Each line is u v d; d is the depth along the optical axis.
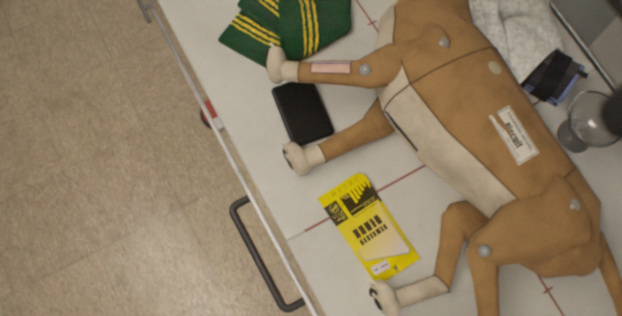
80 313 1.620
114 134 1.810
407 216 0.926
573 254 0.777
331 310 0.874
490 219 0.809
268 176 0.944
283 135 0.969
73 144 1.796
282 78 0.901
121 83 1.871
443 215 0.889
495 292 0.776
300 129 0.955
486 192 0.817
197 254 1.689
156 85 1.871
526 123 0.814
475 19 0.954
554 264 0.786
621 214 0.934
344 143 0.923
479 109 0.813
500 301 0.883
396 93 0.852
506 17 1.009
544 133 0.821
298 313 1.638
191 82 1.003
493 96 0.820
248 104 0.986
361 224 0.913
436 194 0.940
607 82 1.032
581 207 0.770
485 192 0.819
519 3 0.982
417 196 0.938
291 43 0.989
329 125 0.958
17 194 1.735
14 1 1.975
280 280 1.669
